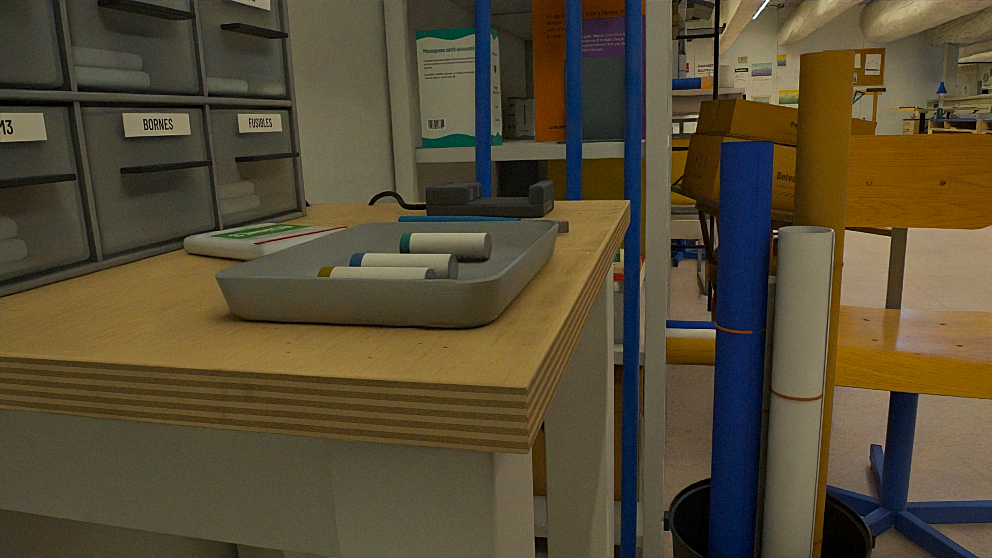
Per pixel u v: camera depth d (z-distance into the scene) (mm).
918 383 1159
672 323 1525
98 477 291
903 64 9909
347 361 223
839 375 1203
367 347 236
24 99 346
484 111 1054
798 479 816
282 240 403
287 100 590
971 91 18138
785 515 831
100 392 235
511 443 201
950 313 1398
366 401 210
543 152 1160
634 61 999
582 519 652
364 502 236
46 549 544
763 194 786
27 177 337
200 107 488
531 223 384
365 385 209
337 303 258
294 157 606
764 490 930
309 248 343
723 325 835
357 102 1087
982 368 1132
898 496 1344
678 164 3177
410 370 212
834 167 795
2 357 243
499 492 229
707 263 2193
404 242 367
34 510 305
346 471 235
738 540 879
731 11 6774
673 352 1391
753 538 890
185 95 489
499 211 553
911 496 1495
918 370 1166
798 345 784
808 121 798
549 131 1369
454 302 247
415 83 1329
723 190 807
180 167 438
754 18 9883
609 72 1244
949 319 1363
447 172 1526
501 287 253
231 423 224
